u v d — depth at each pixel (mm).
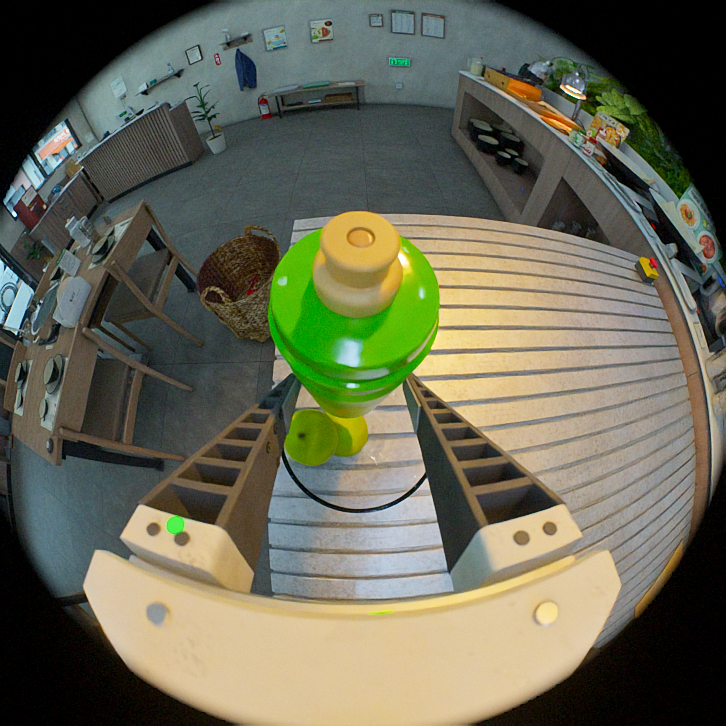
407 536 345
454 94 2564
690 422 318
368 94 2739
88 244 913
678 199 439
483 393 420
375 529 352
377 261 70
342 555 338
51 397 575
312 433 282
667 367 393
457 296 491
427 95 2667
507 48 1453
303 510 368
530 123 1005
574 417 399
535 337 451
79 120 1378
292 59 2063
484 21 1094
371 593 310
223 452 84
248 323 1202
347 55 2069
